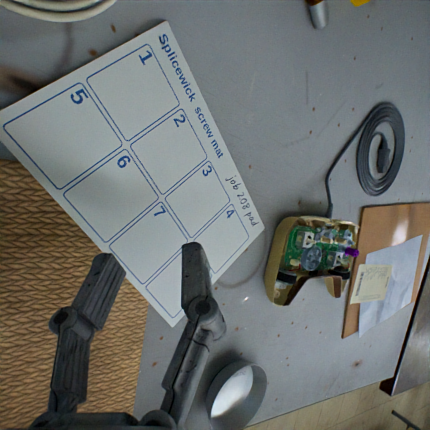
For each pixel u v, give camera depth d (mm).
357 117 383
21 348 198
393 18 385
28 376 204
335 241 356
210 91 250
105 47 197
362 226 437
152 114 217
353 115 377
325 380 469
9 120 167
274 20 275
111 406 247
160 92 218
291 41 292
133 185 219
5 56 168
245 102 273
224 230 283
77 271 210
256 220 307
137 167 218
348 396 2336
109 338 234
